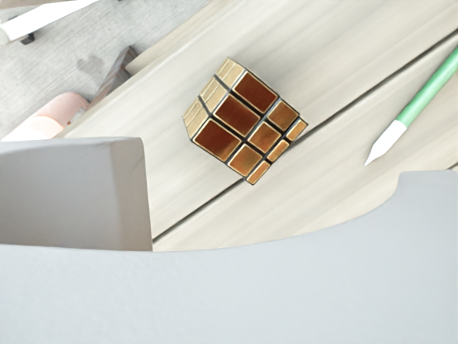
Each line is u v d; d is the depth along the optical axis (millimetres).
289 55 279
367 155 331
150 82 269
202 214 327
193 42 263
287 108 236
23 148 65
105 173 85
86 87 1080
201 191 316
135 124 281
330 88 297
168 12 1032
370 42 286
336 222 358
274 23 267
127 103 273
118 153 90
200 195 318
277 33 270
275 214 341
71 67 1049
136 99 273
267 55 276
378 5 275
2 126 1085
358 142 323
